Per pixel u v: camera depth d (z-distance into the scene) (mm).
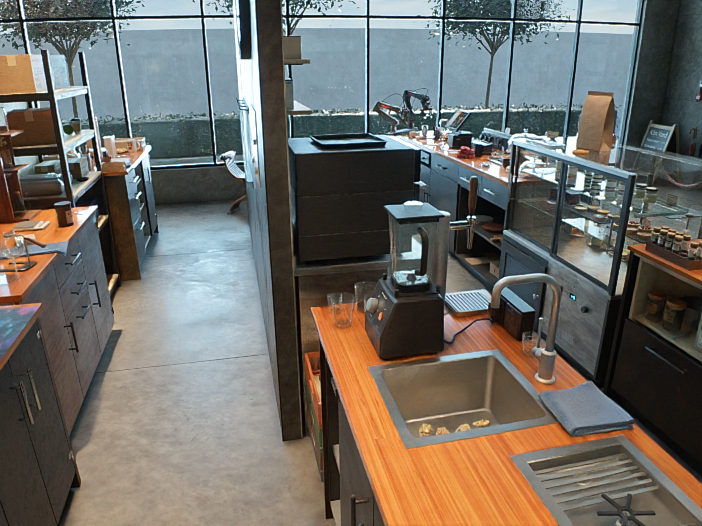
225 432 2685
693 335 2462
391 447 1170
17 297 2050
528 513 989
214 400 2941
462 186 4583
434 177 5176
